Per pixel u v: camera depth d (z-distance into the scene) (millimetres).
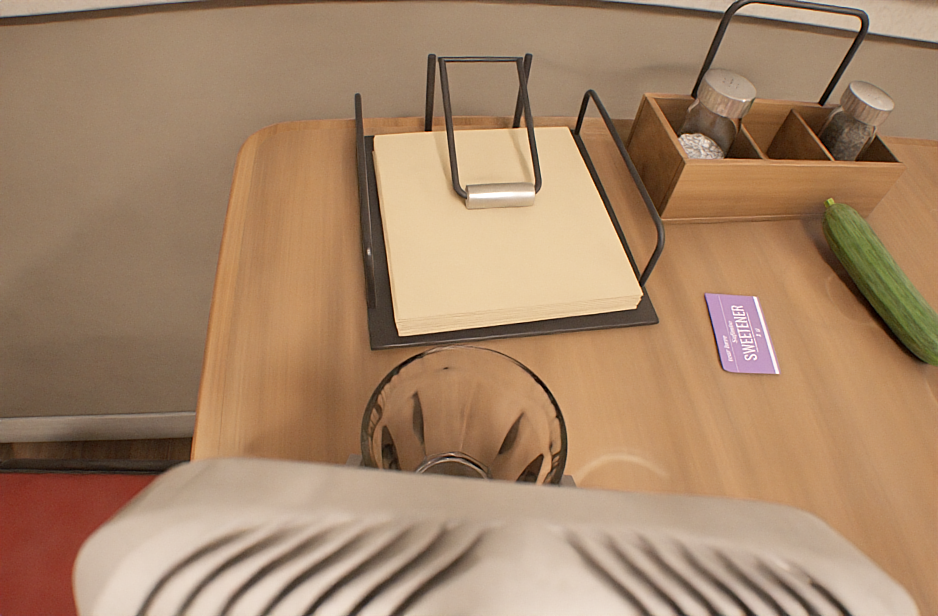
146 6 415
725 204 414
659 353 357
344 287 366
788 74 545
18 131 484
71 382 861
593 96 420
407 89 522
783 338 372
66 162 524
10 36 410
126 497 543
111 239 621
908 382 359
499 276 352
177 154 542
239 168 423
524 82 397
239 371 325
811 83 556
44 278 655
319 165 430
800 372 357
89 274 662
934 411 347
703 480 309
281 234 387
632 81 540
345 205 407
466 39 486
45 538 501
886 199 476
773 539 56
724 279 398
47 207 566
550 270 358
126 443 1036
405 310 332
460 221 375
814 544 55
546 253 366
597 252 370
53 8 388
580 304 350
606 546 55
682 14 482
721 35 377
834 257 423
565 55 510
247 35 453
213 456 296
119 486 551
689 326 371
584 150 456
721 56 522
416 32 475
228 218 394
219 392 317
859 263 386
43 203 560
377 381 330
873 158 435
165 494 55
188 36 444
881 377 360
